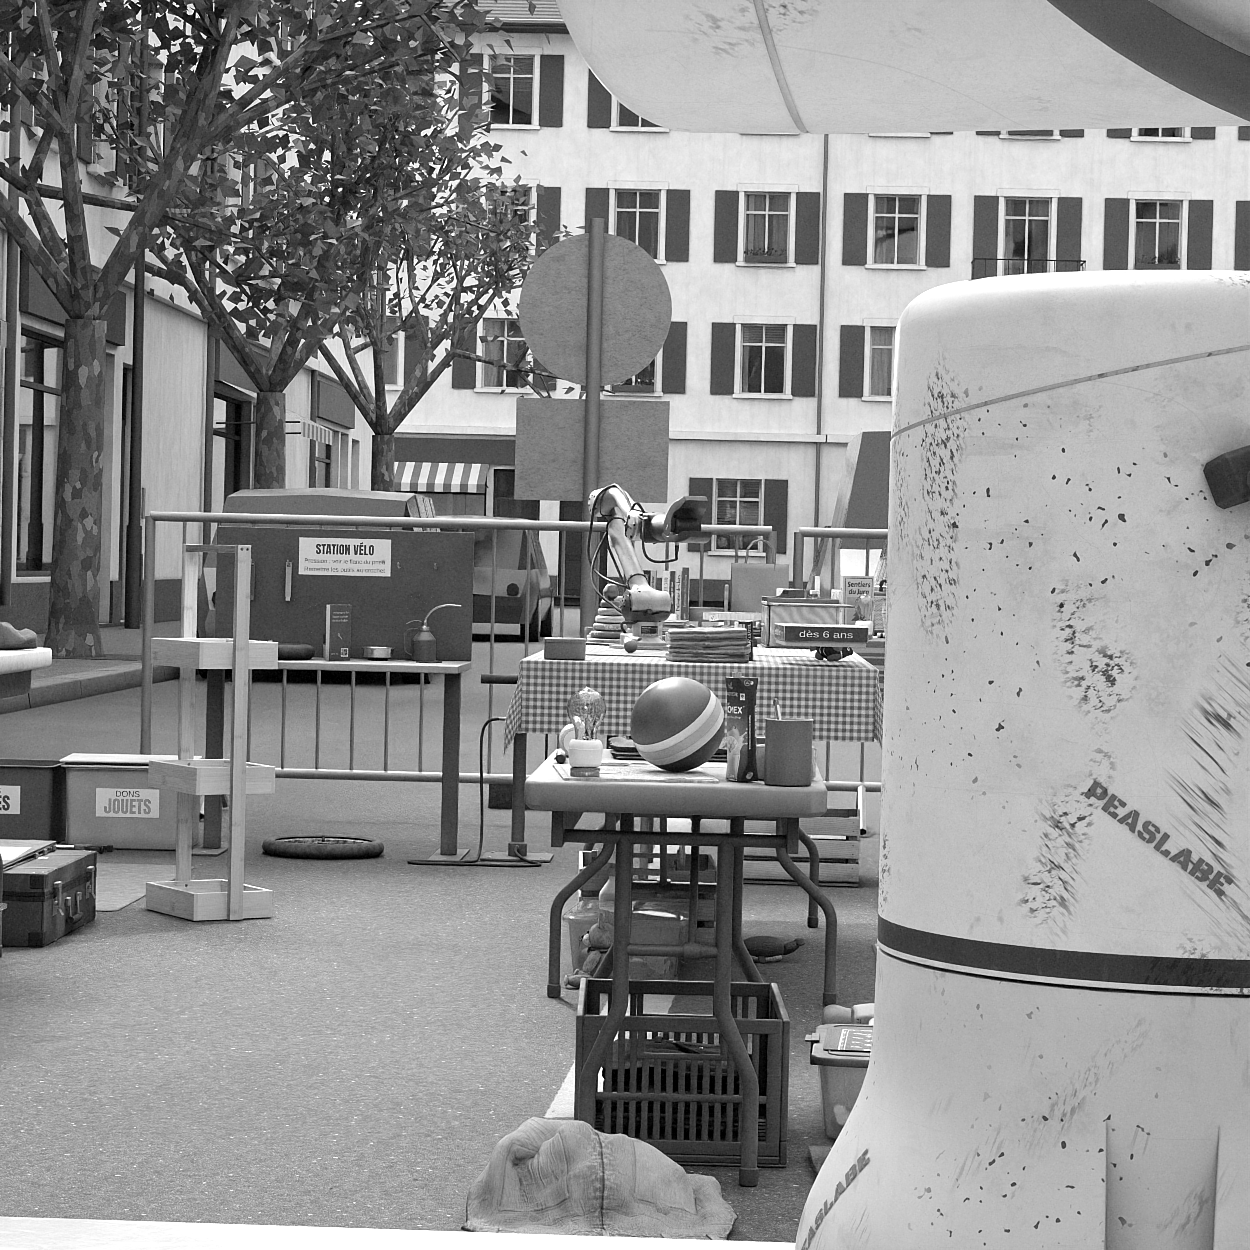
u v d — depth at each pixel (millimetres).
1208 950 759
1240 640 754
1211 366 756
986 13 382
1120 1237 762
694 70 402
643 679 6574
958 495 791
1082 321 766
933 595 800
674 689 4847
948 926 792
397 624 10090
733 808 4663
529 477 12120
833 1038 5312
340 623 9812
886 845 827
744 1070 4747
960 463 790
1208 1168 758
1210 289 759
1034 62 389
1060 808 769
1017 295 779
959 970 789
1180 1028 760
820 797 4670
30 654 7025
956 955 790
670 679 4876
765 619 8094
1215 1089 759
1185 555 758
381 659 9934
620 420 12103
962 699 789
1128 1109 762
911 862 808
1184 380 757
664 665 6572
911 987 807
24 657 6967
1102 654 764
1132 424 760
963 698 789
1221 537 757
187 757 8294
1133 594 761
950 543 793
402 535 10084
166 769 8137
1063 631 768
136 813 9864
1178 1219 759
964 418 789
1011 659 777
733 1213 4429
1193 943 759
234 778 8018
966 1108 784
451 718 9863
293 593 10101
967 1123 783
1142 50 370
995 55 388
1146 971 761
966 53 389
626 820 5428
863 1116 824
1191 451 757
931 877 799
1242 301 757
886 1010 822
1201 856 758
